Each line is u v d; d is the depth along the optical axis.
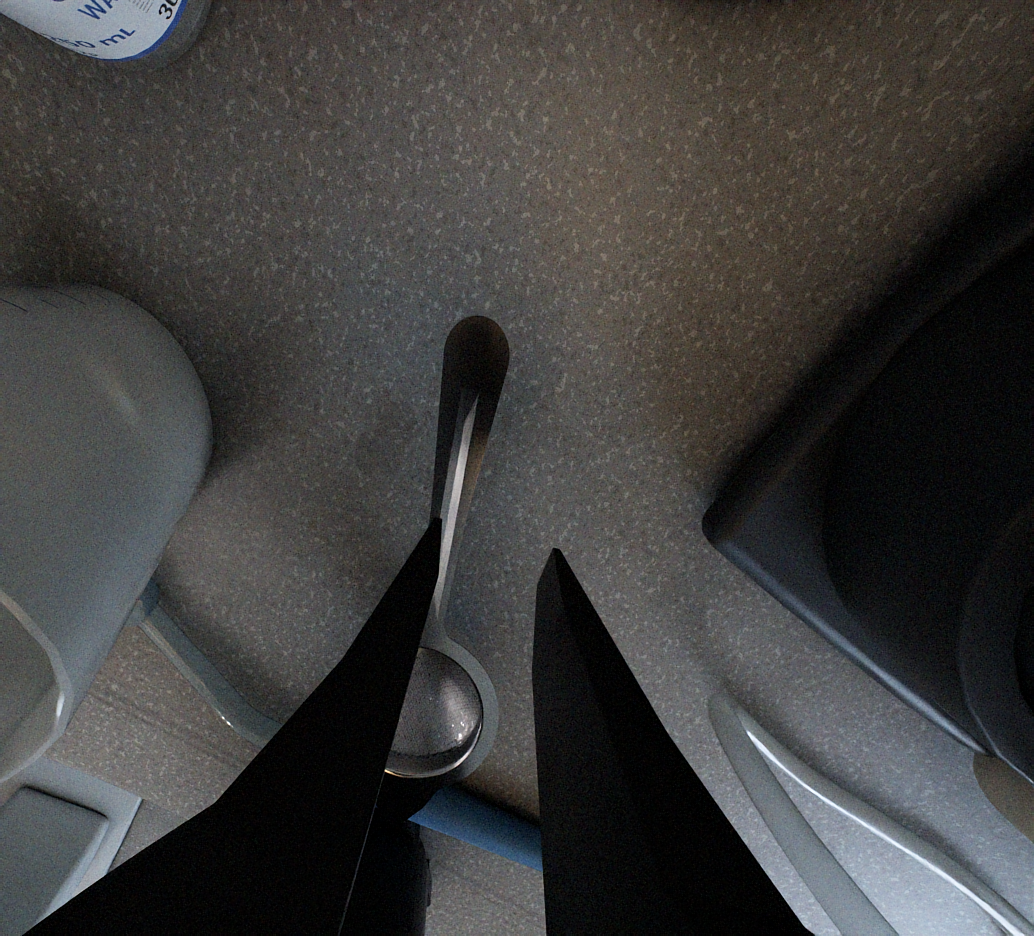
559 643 0.101
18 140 0.177
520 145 0.172
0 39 0.170
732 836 0.074
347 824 0.063
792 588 0.201
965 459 0.143
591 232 0.181
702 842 0.073
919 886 0.281
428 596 0.093
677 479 0.210
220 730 0.262
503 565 0.226
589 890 0.084
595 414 0.202
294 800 0.063
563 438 0.206
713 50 0.163
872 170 0.174
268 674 0.249
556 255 0.183
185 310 0.193
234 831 0.057
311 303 0.191
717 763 0.261
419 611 0.090
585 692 0.090
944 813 0.265
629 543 0.221
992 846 0.269
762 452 0.192
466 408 0.167
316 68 0.167
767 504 0.189
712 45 0.163
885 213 0.178
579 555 0.223
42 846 1.401
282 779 0.064
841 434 0.180
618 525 0.218
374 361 0.197
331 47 0.165
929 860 0.275
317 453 0.210
